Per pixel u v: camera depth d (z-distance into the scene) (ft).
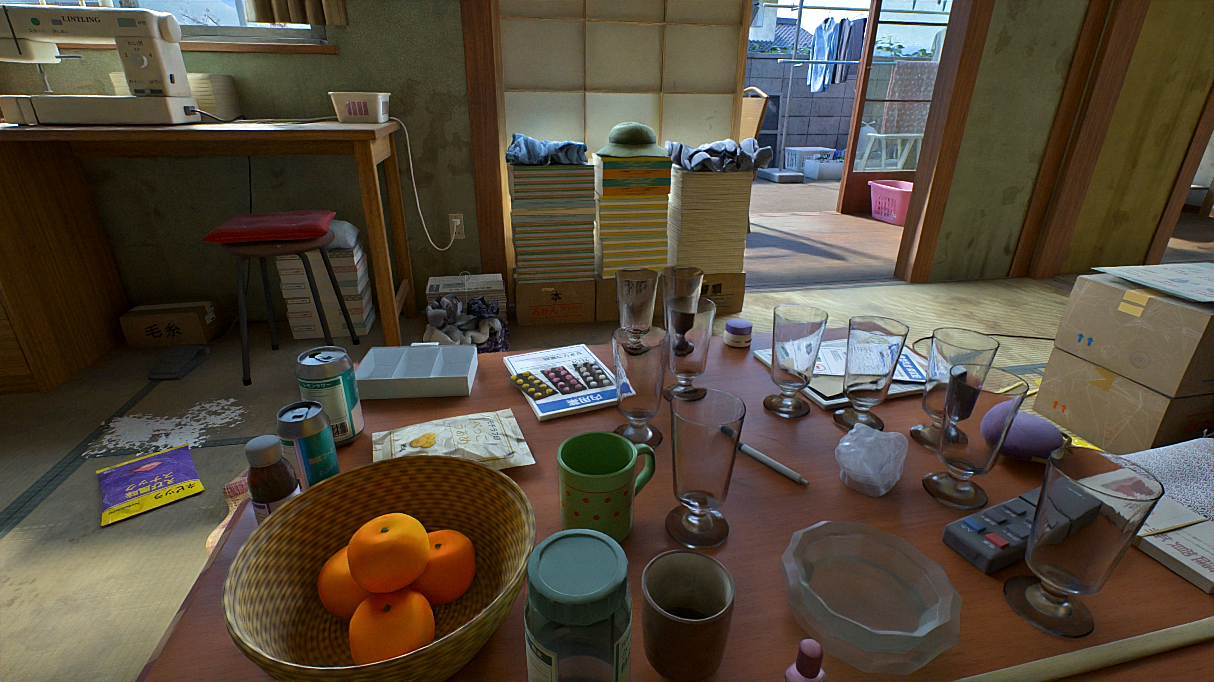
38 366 5.308
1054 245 8.949
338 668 1.203
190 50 5.842
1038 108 8.195
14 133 4.534
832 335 3.640
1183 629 1.629
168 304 6.503
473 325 6.234
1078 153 8.387
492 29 6.435
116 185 6.304
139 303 6.815
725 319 7.361
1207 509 3.179
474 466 1.884
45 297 5.448
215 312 6.664
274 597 1.567
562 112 7.064
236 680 1.472
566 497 1.866
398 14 6.213
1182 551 1.868
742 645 1.581
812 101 21.672
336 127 5.193
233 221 5.368
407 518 1.581
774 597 1.734
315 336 6.660
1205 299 4.017
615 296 7.144
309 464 2.046
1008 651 1.573
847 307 7.828
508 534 1.780
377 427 2.587
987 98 7.977
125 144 6.007
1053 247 8.960
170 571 3.418
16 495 4.040
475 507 1.890
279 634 1.503
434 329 5.853
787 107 18.723
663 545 1.929
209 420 4.963
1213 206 14.232
